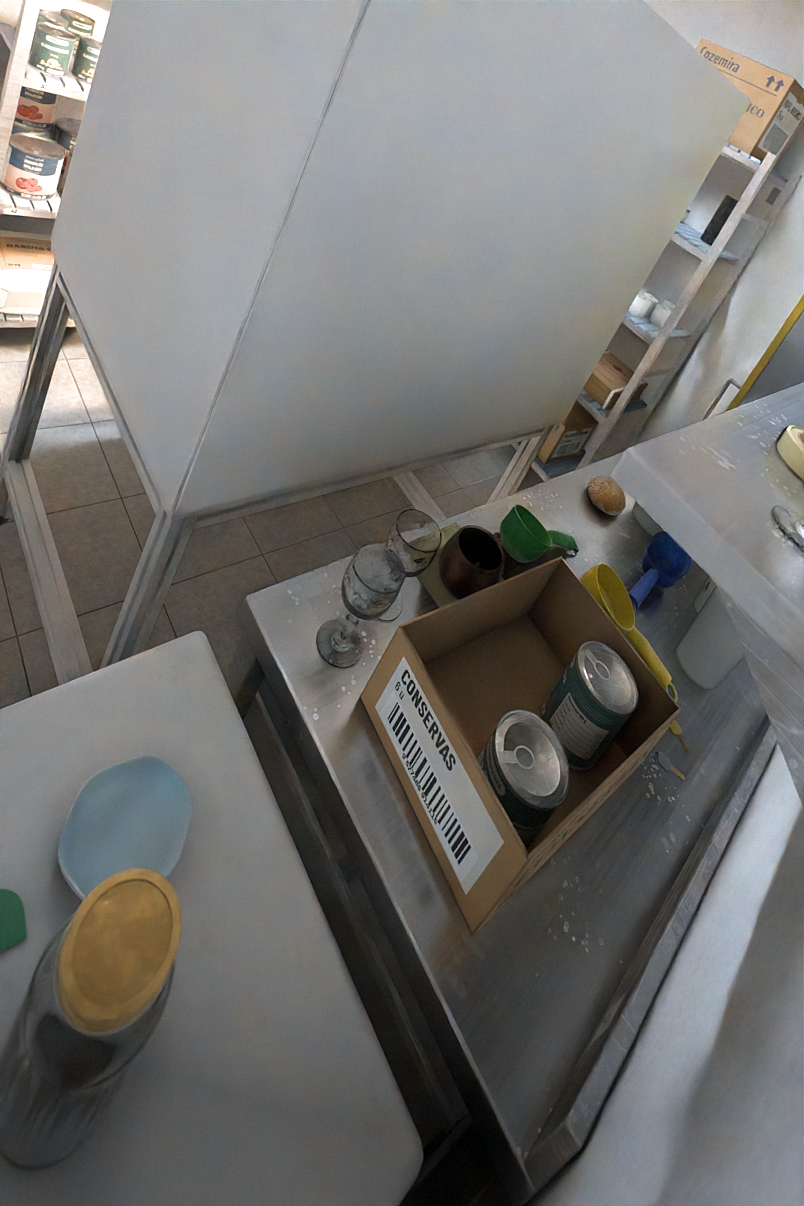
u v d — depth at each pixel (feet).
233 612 5.968
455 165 3.398
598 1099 1.783
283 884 2.169
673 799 3.022
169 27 3.703
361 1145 1.772
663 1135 1.338
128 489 6.539
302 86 2.796
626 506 5.068
